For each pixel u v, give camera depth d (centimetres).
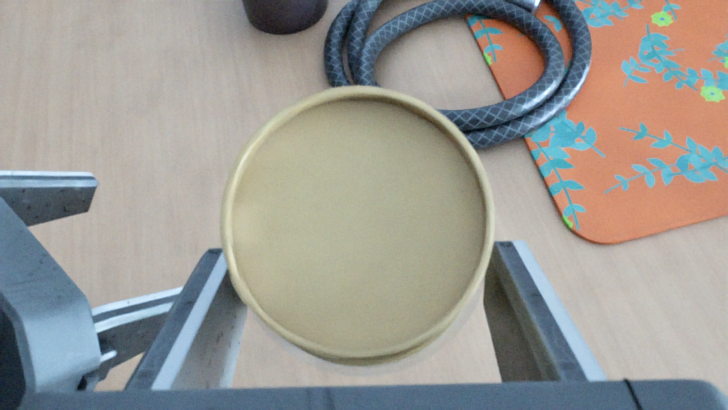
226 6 54.5
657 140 43.2
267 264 9.6
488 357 36.2
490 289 13.3
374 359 14.6
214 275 12.4
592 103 45.3
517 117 42.7
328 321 9.4
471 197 9.8
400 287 9.5
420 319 9.4
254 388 7.4
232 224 9.7
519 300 11.2
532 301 11.0
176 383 9.3
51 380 17.5
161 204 43.7
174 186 44.4
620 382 7.3
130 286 40.3
